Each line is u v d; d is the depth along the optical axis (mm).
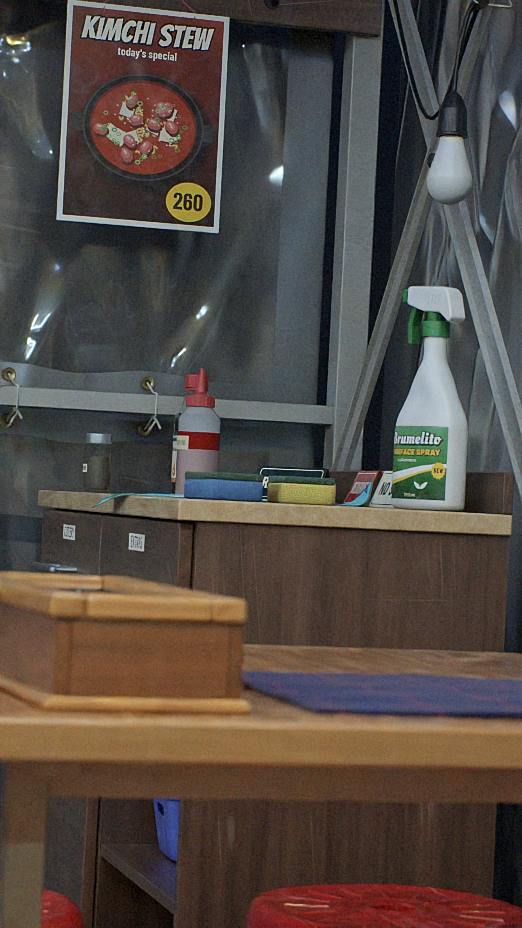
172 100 3425
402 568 2639
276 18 3515
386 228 5222
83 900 2985
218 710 1299
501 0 5300
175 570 2583
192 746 1251
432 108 3156
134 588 1469
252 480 2616
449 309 2677
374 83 3574
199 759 1252
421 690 1492
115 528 2904
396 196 5229
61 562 3240
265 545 2594
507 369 2851
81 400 3455
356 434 3380
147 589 1439
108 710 1279
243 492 2611
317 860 2610
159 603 1290
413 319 2738
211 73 3442
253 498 2616
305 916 2220
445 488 2660
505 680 1629
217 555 2578
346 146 3571
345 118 3583
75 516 3160
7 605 1403
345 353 3561
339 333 3559
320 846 2611
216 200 3444
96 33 3393
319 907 2274
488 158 5291
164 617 1291
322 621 2612
